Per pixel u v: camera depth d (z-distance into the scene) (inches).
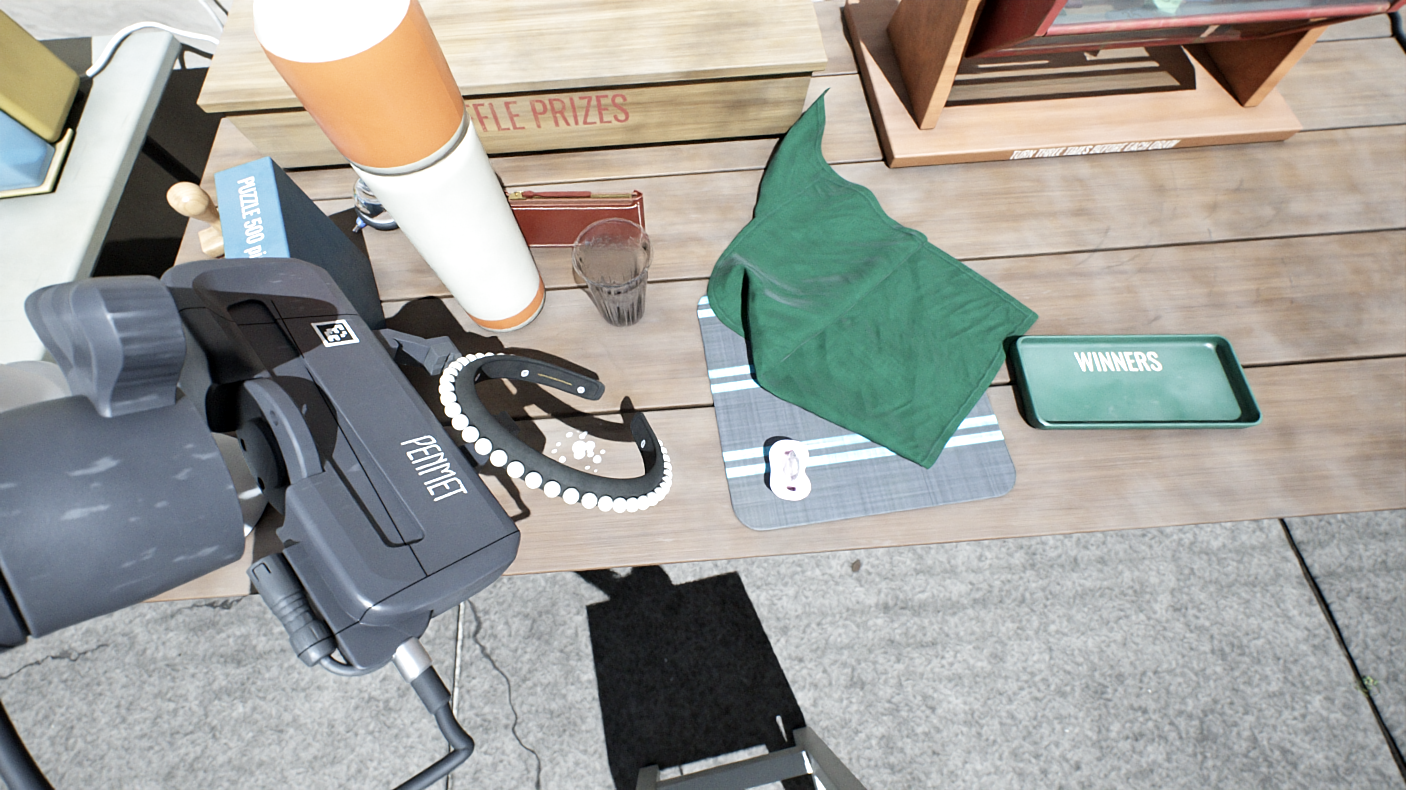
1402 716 38.99
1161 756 38.40
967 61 23.15
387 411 9.29
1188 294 19.47
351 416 8.82
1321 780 37.68
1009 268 20.04
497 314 17.95
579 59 19.09
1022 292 19.64
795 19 19.63
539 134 21.24
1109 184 21.40
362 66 9.44
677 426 18.00
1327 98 22.86
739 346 18.98
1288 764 38.07
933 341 18.79
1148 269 19.89
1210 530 44.09
